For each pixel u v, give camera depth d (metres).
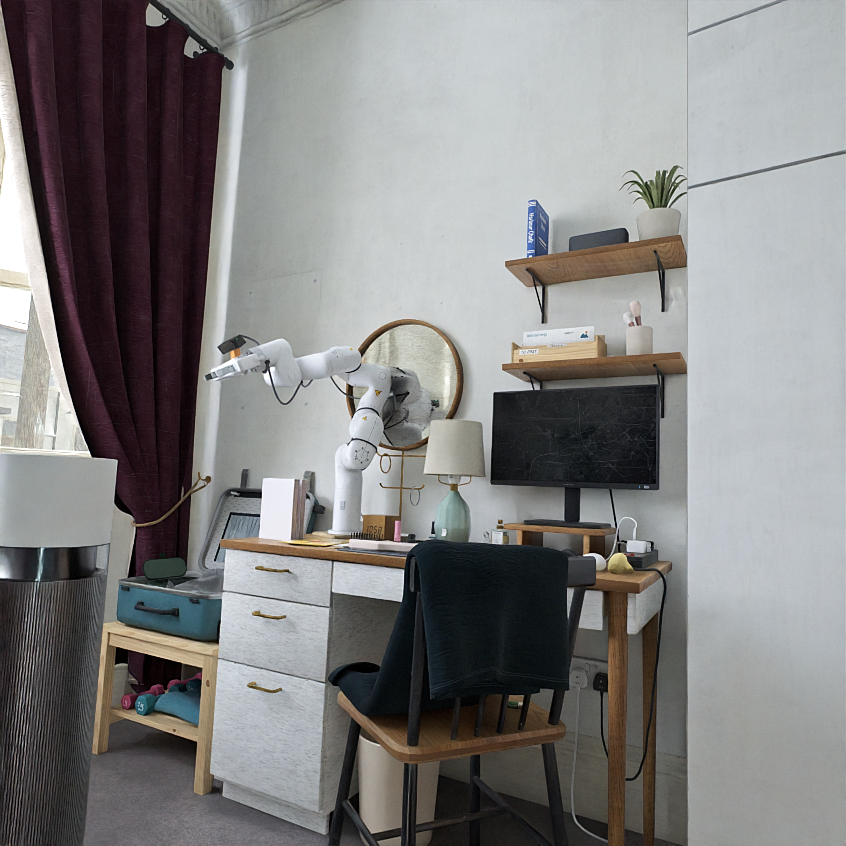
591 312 1.942
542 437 1.818
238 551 1.811
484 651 1.039
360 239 2.413
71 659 1.285
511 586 1.087
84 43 2.142
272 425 2.532
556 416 1.803
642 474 1.667
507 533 1.999
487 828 1.693
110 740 2.159
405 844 1.104
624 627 1.300
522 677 1.092
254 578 1.771
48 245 2.090
